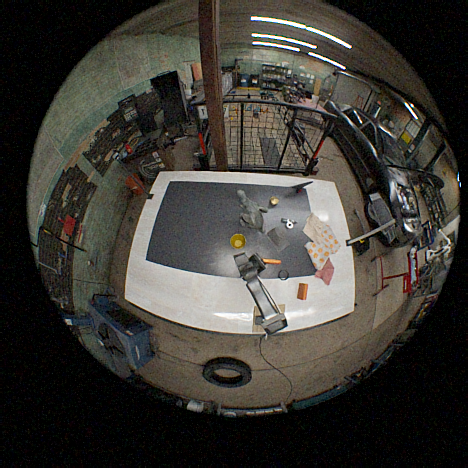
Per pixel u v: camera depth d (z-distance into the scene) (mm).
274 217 970
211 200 1031
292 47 2971
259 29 1397
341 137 2630
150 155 1655
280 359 806
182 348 854
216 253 826
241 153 1546
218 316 608
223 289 706
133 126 1692
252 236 894
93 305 496
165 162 1920
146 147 1565
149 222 910
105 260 1220
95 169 1069
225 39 2474
